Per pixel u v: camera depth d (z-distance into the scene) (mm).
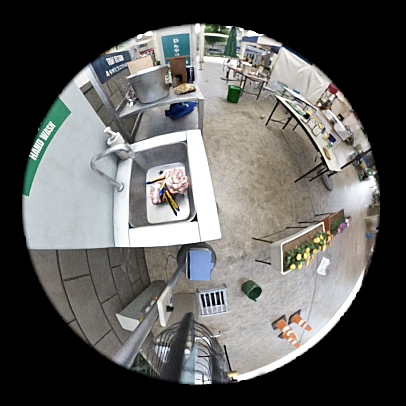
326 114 1052
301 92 1649
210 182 392
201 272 855
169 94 383
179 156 519
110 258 564
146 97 327
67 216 143
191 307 722
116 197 377
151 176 539
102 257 489
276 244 676
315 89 1170
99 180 291
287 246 615
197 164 408
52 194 96
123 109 370
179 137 442
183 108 603
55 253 161
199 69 2832
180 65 268
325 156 692
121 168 408
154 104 360
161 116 622
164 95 363
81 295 205
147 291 742
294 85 1509
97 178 279
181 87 354
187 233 353
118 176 399
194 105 642
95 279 355
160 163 537
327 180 1323
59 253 184
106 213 323
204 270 859
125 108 371
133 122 1014
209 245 1126
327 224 653
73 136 134
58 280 124
